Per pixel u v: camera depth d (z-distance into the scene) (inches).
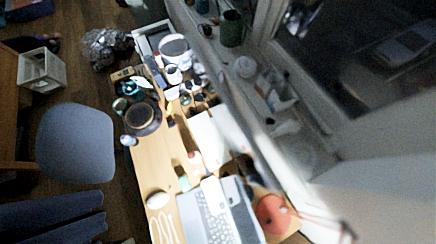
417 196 8.43
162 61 35.87
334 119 18.94
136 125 26.96
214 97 17.74
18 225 29.71
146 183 26.83
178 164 27.99
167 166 27.90
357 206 12.63
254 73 25.53
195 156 24.32
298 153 20.50
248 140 12.95
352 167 16.45
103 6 96.06
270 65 25.33
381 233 11.56
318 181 17.65
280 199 24.56
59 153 23.46
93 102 67.44
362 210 12.32
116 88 34.83
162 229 23.92
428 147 11.61
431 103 10.85
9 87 58.09
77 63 77.12
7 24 91.49
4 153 47.93
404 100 12.42
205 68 16.27
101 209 50.47
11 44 67.33
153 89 34.20
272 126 22.16
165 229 24.02
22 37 66.37
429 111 11.11
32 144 60.33
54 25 89.84
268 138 21.79
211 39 29.79
